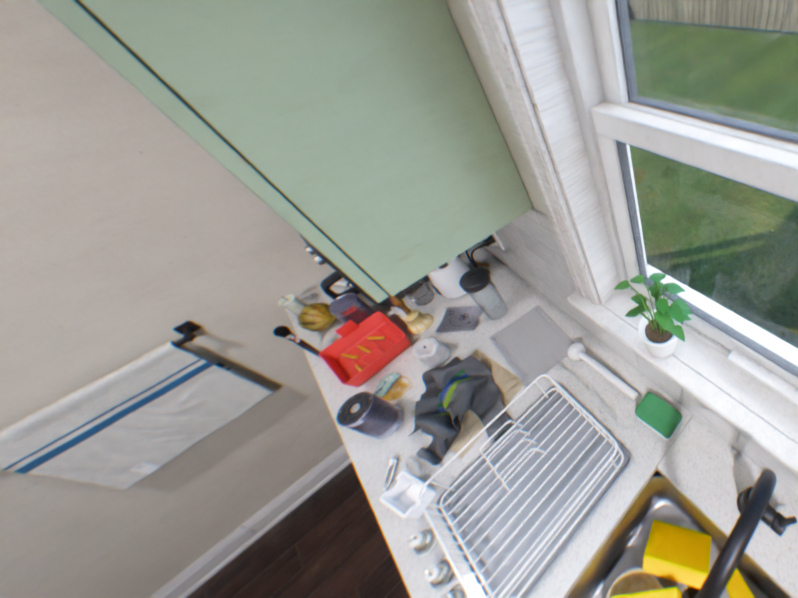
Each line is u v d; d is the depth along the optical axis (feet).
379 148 1.617
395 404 3.123
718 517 2.339
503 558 2.283
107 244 3.038
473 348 3.472
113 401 3.282
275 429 4.658
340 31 1.364
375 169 1.639
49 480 3.342
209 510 4.463
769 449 1.941
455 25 1.647
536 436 2.745
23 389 3.018
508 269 4.236
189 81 1.147
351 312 3.518
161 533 4.181
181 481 4.120
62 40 2.527
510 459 2.706
